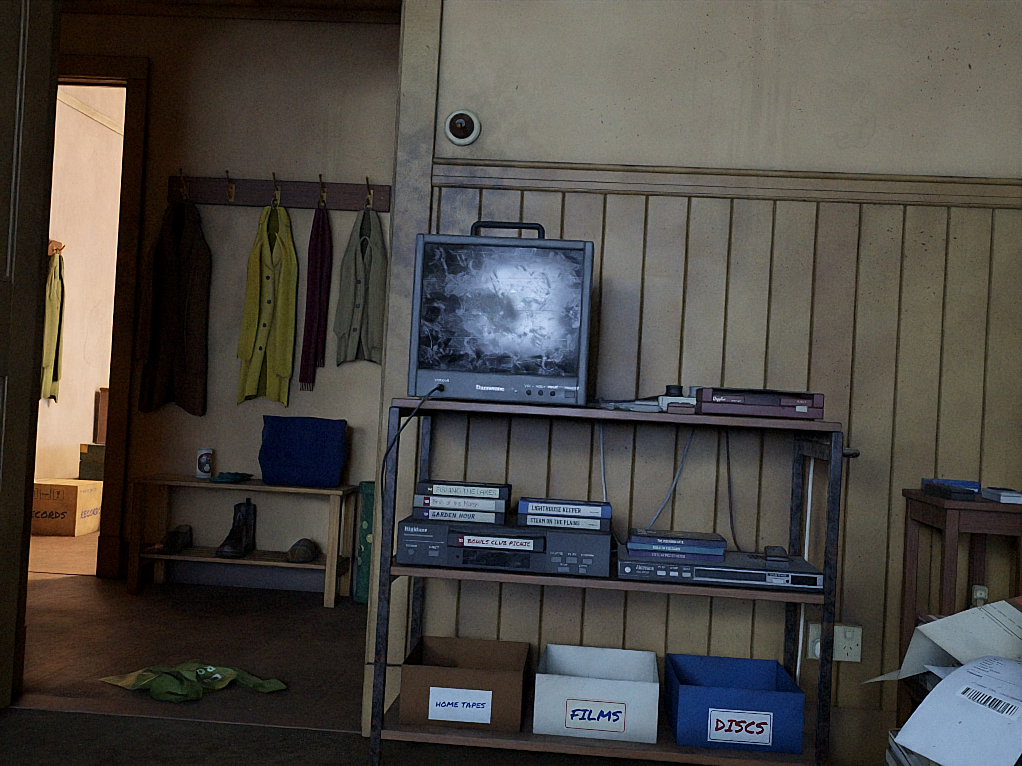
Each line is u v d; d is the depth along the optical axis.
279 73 4.755
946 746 0.886
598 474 2.716
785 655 2.637
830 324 2.681
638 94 2.738
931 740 0.893
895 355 2.669
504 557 2.269
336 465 4.435
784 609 2.676
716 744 2.280
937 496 2.376
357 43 4.732
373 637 2.743
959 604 2.646
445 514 2.342
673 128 2.730
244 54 4.768
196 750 2.571
